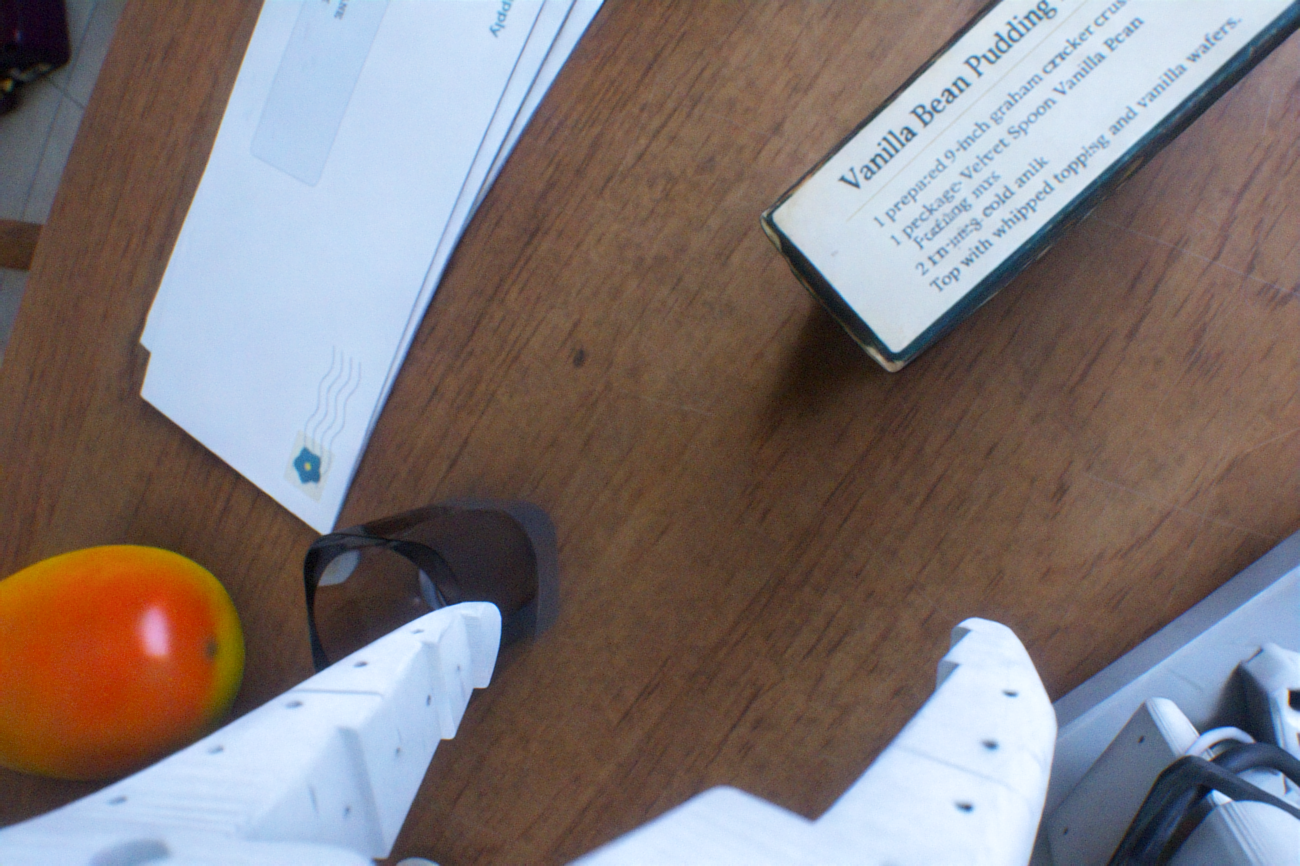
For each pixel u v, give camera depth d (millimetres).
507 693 255
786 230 123
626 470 232
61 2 1273
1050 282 191
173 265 276
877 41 196
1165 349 184
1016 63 110
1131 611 193
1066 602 198
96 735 224
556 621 246
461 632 102
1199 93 101
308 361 257
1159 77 103
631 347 227
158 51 272
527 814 259
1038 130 109
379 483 260
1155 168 179
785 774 229
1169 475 187
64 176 295
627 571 236
